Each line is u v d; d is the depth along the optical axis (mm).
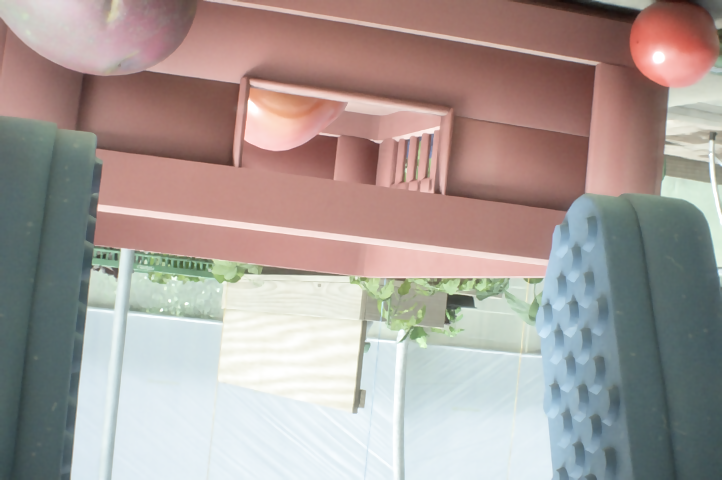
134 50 579
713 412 119
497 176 691
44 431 107
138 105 644
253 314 6151
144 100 645
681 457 116
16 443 106
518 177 694
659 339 123
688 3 673
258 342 6056
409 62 680
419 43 682
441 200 680
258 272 2918
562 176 701
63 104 632
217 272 2820
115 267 5797
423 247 678
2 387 108
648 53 671
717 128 6487
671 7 670
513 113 694
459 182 686
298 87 662
